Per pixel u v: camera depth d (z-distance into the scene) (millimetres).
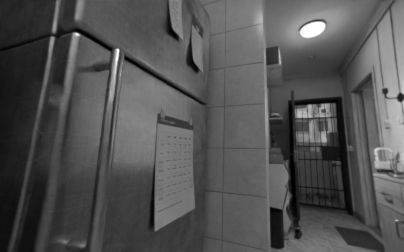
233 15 986
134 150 431
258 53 897
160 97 527
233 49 953
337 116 3718
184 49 663
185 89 662
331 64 3459
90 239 276
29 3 399
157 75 533
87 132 332
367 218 2829
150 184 476
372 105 2986
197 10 776
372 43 2380
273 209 2241
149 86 487
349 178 3364
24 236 280
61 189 292
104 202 289
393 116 1977
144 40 476
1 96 382
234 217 818
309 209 3514
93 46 348
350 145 3329
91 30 348
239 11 976
